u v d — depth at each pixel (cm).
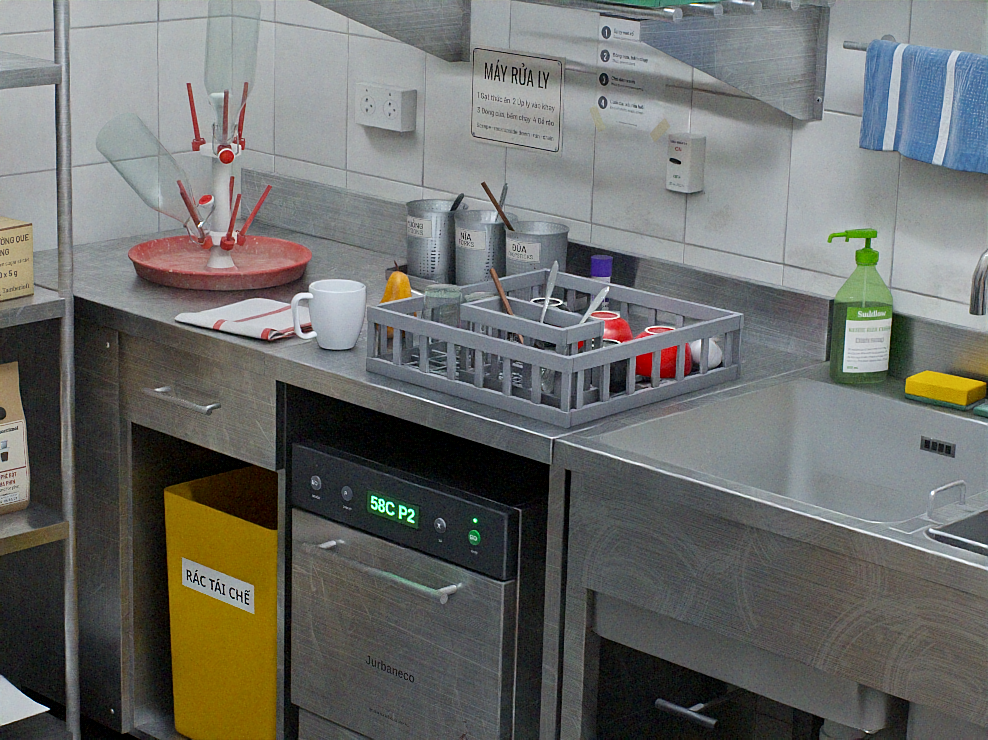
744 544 308.8
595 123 400.6
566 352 344.8
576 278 380.1
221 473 414.3
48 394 415.5
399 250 436.0
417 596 356.7
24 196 434.1
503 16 411.5
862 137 354.0
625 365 348.3
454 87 422.4
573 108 403.8
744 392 354.5
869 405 356.1
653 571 320.6
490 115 417.0
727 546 310.9
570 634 336.6
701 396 352.1
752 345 381.8
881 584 294.6
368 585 364.0
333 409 382.1
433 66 425.2
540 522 346.5
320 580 371.7
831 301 371.3
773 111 374.8
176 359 388.4
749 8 345.8
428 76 426.5
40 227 438.0
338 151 446.2
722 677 319.4
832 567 299.5
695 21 344.2
